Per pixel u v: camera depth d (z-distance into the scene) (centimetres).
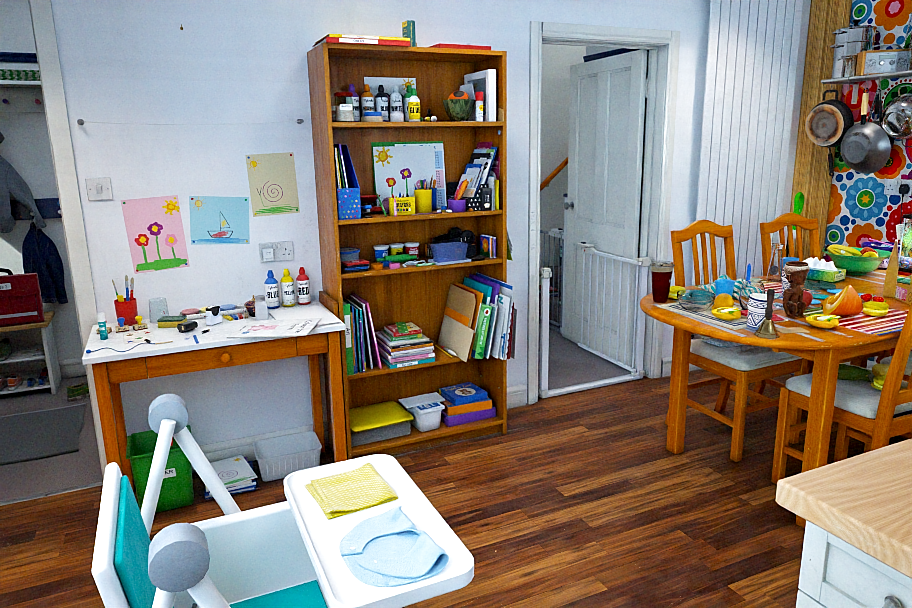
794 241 387.9
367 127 275.2
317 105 266.8
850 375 249.7
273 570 135.9
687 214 379.3
